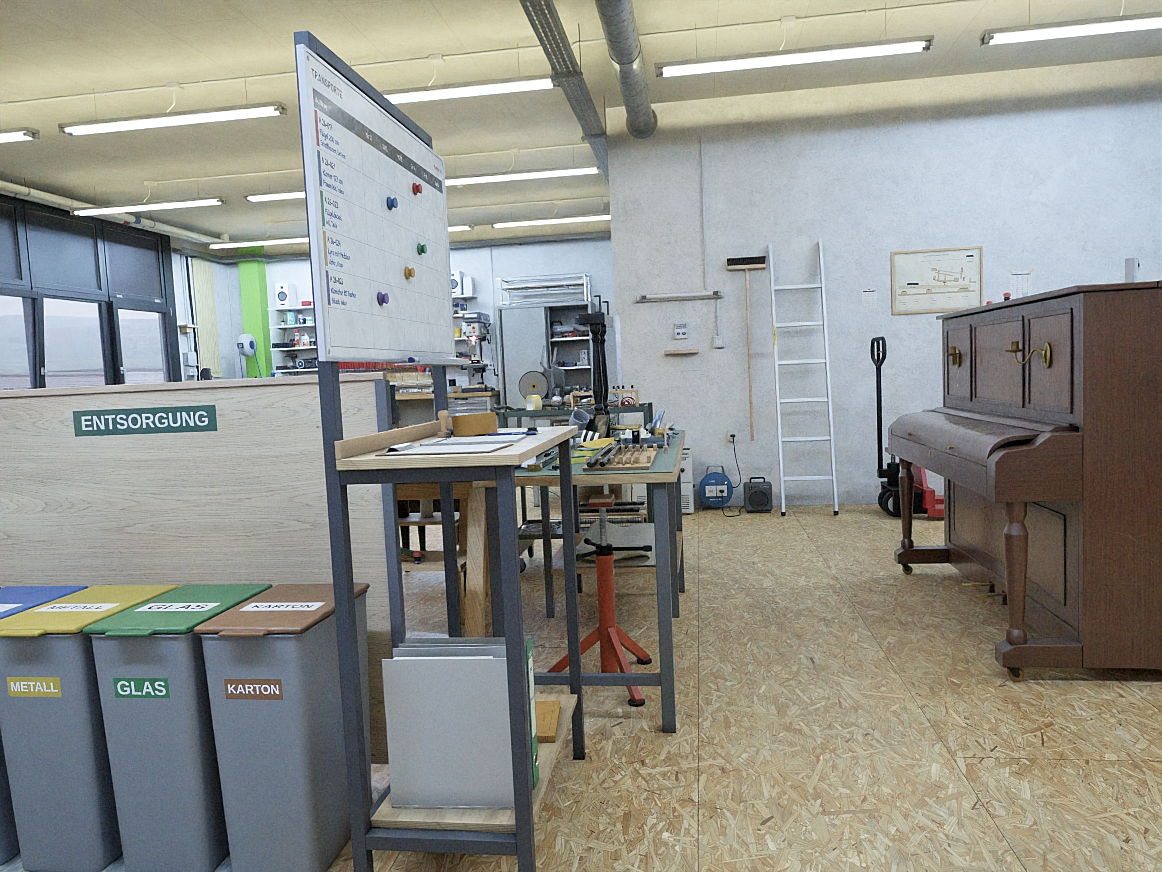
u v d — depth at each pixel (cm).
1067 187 570.7
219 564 217.8
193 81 519.9
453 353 228.6
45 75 499.1
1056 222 573.6
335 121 157.8
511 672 155.3
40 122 583.6
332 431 156.4
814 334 603.4
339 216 158.1
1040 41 519.3
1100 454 253.0
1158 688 255.4
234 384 212.2
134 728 176.7
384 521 209.5
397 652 173.1
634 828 191.0
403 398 1010.8
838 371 603.2
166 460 217.5
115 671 175.7
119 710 176.7
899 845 179.5
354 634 161.0
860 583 391.5
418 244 201.9
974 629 318.3
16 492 224.8
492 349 1067.6
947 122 578.2
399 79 533.1
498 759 165.8
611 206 616.5
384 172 182.0
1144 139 561.3
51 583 225.6
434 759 167.3
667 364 620.6
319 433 210.7
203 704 178.1
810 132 591.8
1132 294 247.9
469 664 164.8
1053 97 567.1
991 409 332.8
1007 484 257.7
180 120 513.6
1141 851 173.3
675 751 228.5
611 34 427.6
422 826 163.9
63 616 184.8
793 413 610.3
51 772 180.9
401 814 166.6
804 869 172.5
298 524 213.6
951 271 585.7
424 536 483.4
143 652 174.2
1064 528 269.5
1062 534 270.7
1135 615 255.5
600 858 179.8
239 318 1114.2
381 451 168.8
